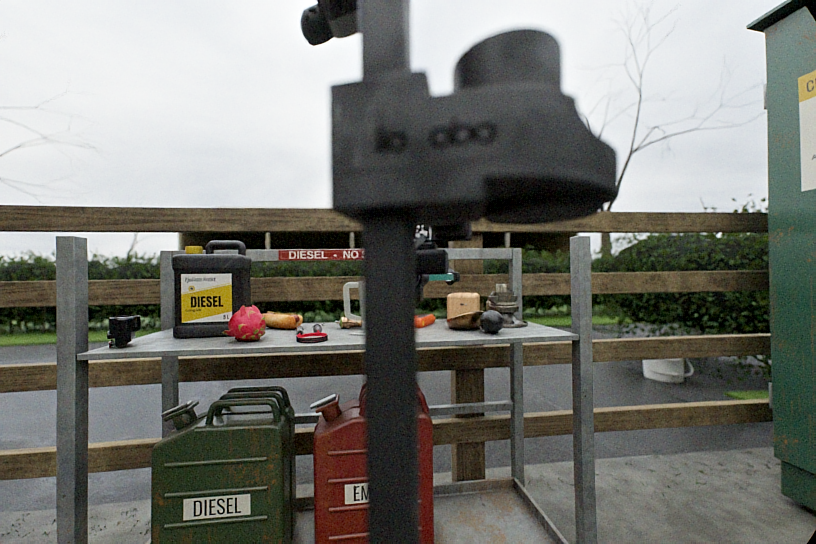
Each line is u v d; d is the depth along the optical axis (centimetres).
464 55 23.6
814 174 115.7
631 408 138.8
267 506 87.5
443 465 154.6
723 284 143.2
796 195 120.6
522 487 115.1
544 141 21.4
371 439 24.8
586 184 23.1
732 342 143.5
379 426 24.7
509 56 21.7
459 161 21.7
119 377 114.6
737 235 277.0
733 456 160.5
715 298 286.1
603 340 137.7
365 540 90.9
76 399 71.7
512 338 83.5
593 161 23.3
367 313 24.9
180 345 79.0
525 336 84.4
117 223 114.8
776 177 126.1
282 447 88.7
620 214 137.7
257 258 111.8
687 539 111.0
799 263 120.0
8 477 110.5
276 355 120.9
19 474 110.9
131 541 113.4
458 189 21.7
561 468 150.7
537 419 132.7
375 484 24.7
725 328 269.1
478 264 134.2
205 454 86.2
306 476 147.4
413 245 26.2
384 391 24.6
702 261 293.7
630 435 180.9
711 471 148.5
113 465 114.2
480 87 22.6
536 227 133.2
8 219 111.0
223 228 118.9
